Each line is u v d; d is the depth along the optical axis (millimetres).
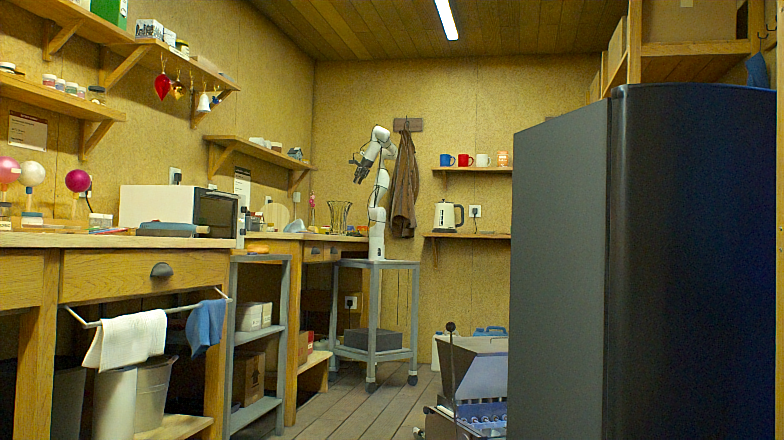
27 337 1323
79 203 2265
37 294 1301
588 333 1290
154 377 1935
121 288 1576
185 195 2360
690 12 2560
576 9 3565
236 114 3488
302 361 3155
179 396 2626
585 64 4346
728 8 2530
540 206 1522
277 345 2962
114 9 2208
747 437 1227
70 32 2066
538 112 4396
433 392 3632
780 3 1036
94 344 1450
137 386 1906
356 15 3772
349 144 4677
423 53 4476
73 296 1407
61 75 2165
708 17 2544
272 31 3959
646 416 1190
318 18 3844
